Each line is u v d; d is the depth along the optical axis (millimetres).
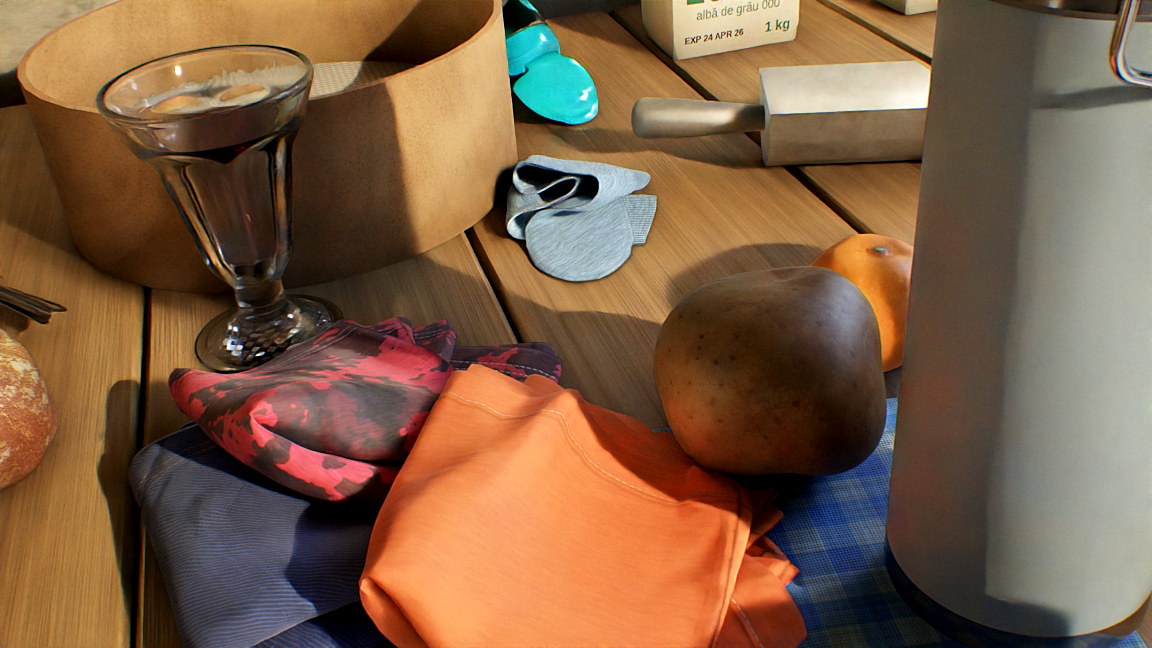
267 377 442
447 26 722
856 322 393
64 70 654
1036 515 305
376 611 329
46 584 404
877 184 625
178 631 362
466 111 587
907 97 665
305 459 384
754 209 609
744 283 412
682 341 397
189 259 563
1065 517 303
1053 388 283
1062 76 244
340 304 555
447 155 584
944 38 270
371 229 570
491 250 591
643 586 357
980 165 268
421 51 748
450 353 490
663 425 457
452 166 589
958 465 311
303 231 557
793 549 391
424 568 325
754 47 823
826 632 360
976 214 274
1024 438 294
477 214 617
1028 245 267
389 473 392
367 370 456
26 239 640
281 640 358
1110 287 264
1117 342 272
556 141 704
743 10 802
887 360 456
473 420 400
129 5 696
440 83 565
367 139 548
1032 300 273
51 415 465
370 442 400
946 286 292
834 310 392
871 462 427
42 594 400
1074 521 303
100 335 546
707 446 389
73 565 411
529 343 498
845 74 663
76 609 393
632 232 590
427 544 331
